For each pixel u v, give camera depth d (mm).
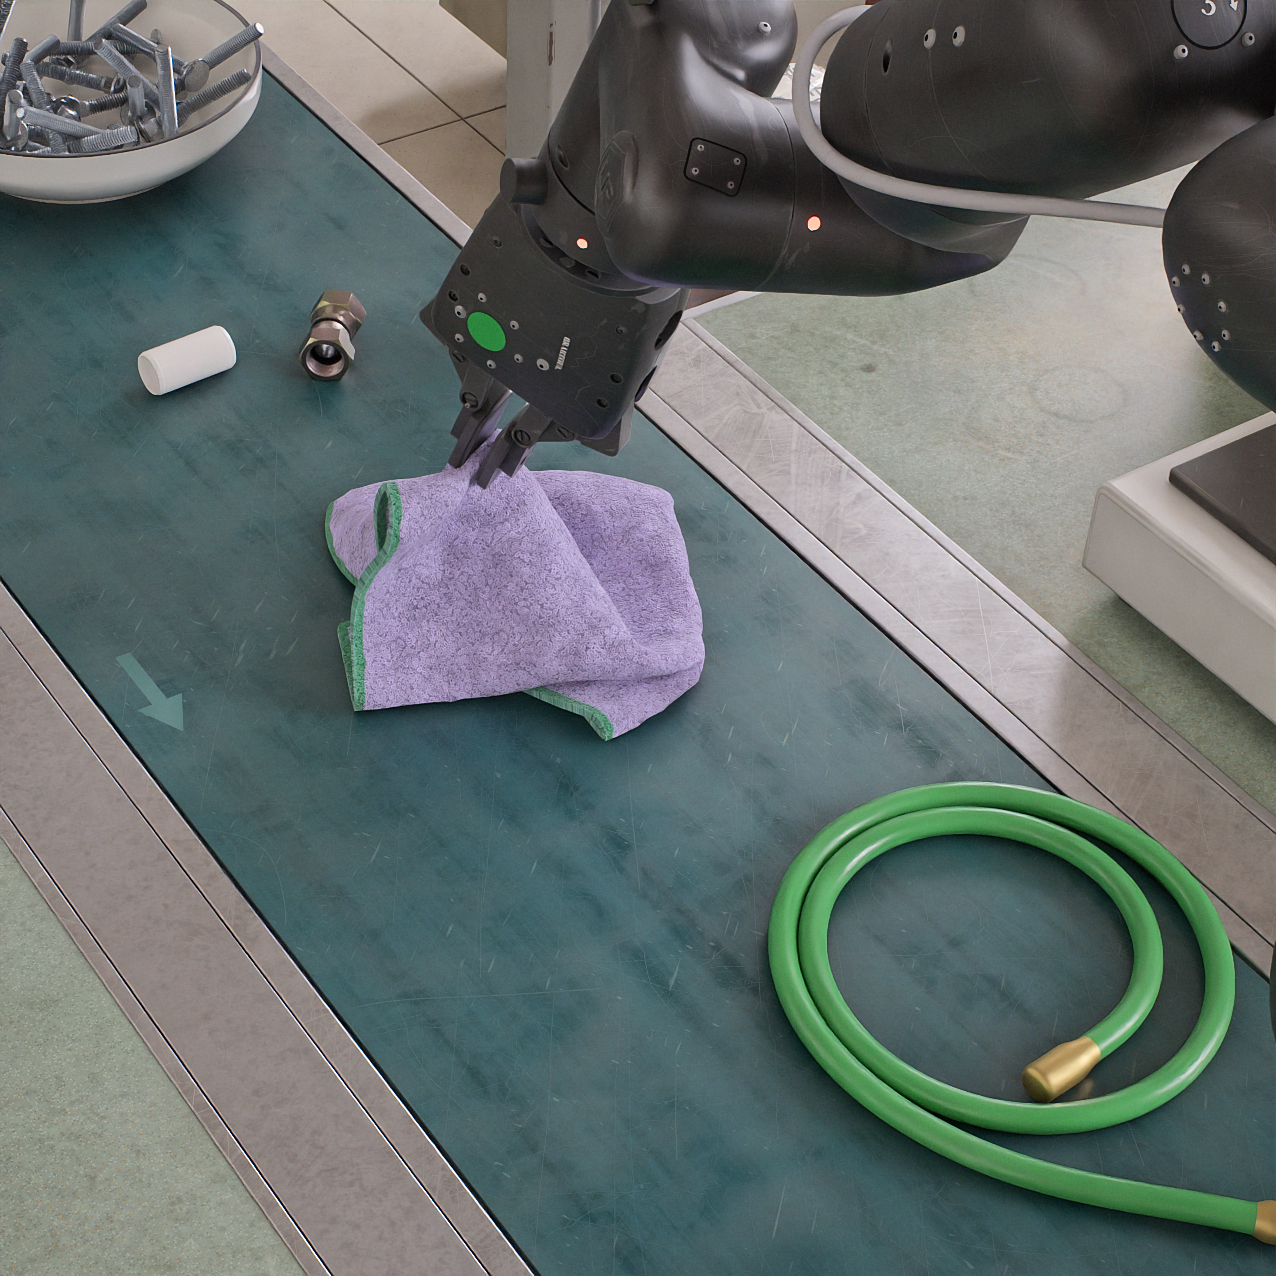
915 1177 1134
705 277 1042
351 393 1525
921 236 925
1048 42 795
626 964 1215
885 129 882
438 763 1306
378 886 1243
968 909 1250
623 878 1254
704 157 1016
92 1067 1157
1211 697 1367
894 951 1228
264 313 1579
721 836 1278
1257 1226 1108
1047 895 1259
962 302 1622
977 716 1350
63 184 1602
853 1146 1144
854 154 903
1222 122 810
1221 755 1336
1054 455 1512
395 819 1276
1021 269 1651
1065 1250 1110
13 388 1514
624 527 1411
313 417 1507
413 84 3251
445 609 1327
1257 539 1341
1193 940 1242
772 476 1485
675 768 1311
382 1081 1157
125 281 1597
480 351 1236
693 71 1042
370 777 1296
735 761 1316
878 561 1434
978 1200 1127
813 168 1035
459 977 1204
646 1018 1192
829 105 909
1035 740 1336
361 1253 1091
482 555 1321
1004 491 1486
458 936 1223
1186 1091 1175
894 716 1346
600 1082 1164
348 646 1359
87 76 1714
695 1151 1139
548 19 1492
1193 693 1369
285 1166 1122
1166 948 1238
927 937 1236
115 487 1452
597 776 1304
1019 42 805
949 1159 1142
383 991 1196
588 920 1234
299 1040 1172
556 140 1131
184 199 1666
